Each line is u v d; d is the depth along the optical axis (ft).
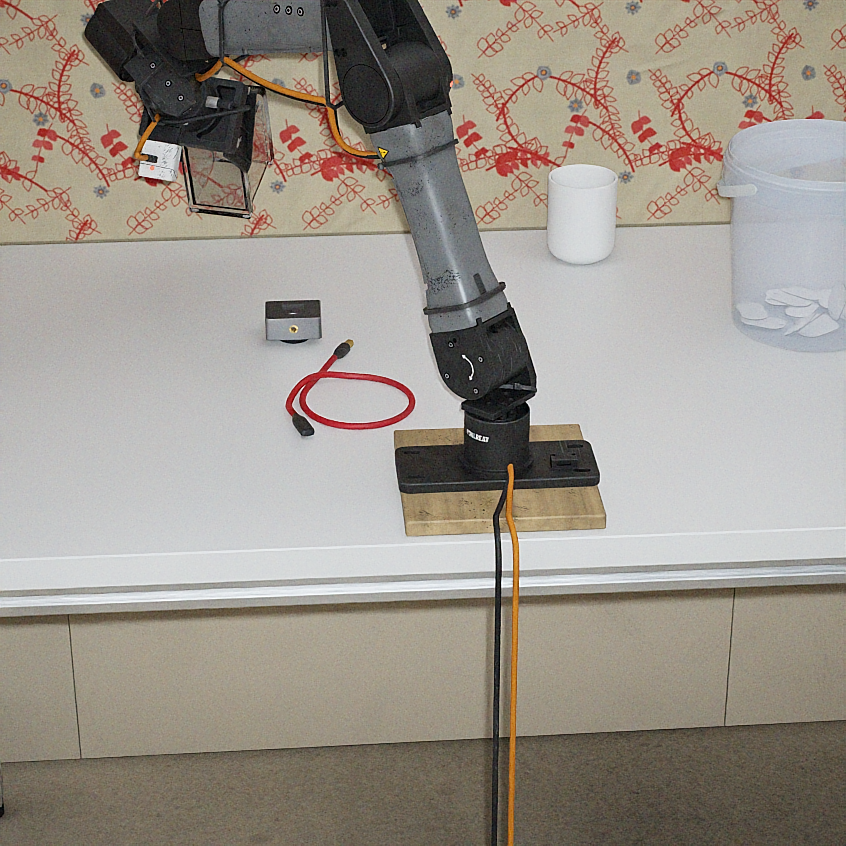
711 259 8.343
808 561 6.597
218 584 6.482
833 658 10.043
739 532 6.495
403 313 7.901
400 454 6.752
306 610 9.686
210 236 8.526
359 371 7.471
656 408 7.217
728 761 9.926
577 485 6.630
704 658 9.983
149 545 6.425
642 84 8.371
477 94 8.341
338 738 10.015
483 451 6.593
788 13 8.285
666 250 8.423
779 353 7.594
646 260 8.335
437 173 6.383
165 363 7.530
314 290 8.086
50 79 8.191
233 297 8.030
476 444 6.597
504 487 6.545
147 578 6.417
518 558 6.309
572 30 8.253
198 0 6.713
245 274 8.221
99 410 7.211
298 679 9.849
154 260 8.343
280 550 6.407
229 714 9.904
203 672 9.789
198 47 6.788
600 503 6.541
